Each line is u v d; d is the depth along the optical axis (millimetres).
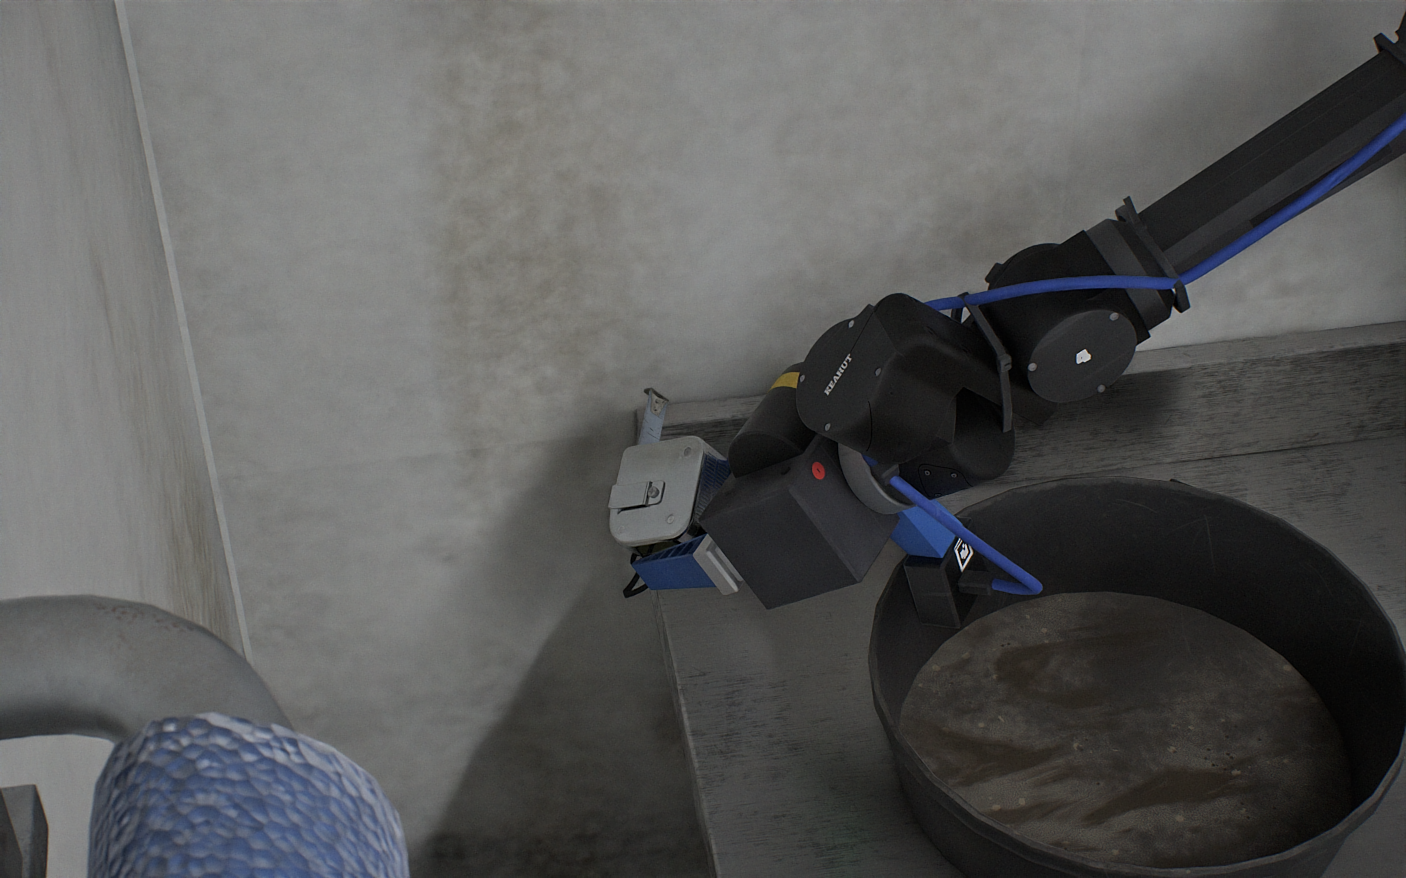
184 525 1203
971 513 1314
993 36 1257
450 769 1584
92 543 870
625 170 1278
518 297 1325
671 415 1374
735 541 1188
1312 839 1138
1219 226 1094
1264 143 1103
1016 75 1277
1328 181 1067
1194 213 1102
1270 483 1440
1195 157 1334
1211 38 1280
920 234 1340
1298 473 1446
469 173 1264
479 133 1248
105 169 1043
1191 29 1274
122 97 1145
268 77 1205
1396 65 1088
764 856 1235
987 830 1153
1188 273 1088
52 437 804
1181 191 1113
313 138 1234
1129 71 1287
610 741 1590
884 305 1105
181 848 314
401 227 1281
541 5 1202
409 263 1298
